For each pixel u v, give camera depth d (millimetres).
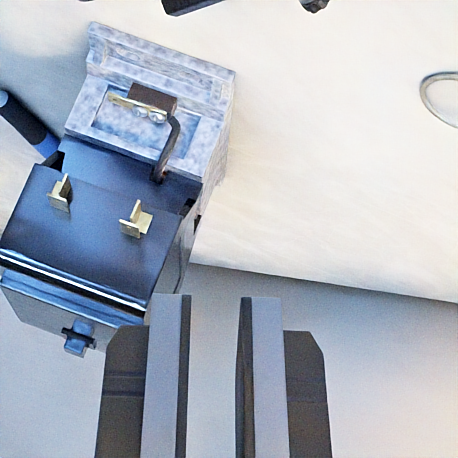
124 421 169
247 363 174
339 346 531
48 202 351
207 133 375
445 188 383
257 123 389
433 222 415
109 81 379
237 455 181
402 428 494
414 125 348
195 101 369
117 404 172
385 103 341
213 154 379
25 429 615
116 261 346
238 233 511
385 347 517
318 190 427
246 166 431
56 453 595
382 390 508
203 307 587
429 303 515
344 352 528
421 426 489
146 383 170
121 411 171
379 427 500
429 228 422
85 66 397
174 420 165
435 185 384
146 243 348
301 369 179
